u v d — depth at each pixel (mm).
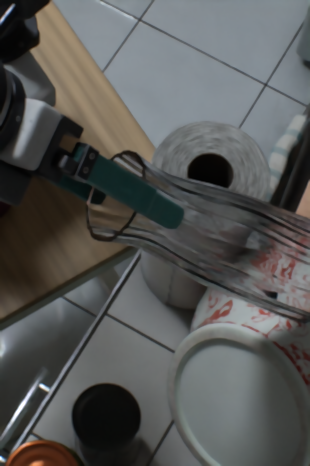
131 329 1157
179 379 988
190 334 964
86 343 1147
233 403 952
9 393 1934
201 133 1003
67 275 1250
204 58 2258
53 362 1965
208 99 2217
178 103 2209
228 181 1014
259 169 991
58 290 1254
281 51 2278
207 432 980
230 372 946
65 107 1342
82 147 667
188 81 2232
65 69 1365
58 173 663
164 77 2233
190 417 990
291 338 921
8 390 1936
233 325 933
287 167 1318
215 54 2264
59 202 1288
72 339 1986
